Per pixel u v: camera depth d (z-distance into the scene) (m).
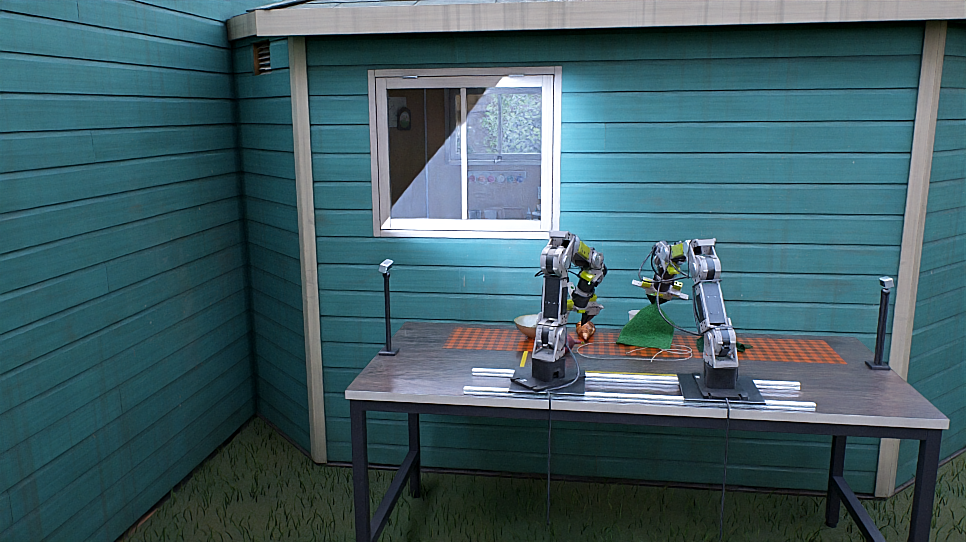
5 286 2.342
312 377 3.487
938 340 3.282
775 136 2.990
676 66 2.991
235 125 3.849
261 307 3.918
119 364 2.926
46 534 2.546
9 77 2.340
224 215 3.747
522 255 3.237
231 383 3.861
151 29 3.090
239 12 3.982
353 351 3.442
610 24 2.831
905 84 2.884
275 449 3.717
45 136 2.502
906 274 3.013
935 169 3.003
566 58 3.047
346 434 3.533
